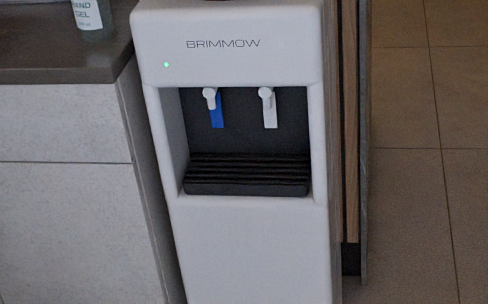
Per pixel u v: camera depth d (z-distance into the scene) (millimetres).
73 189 1263
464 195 2166
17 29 1262
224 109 1296
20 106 1174
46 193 1279
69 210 1294
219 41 1086
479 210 2100
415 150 2397
